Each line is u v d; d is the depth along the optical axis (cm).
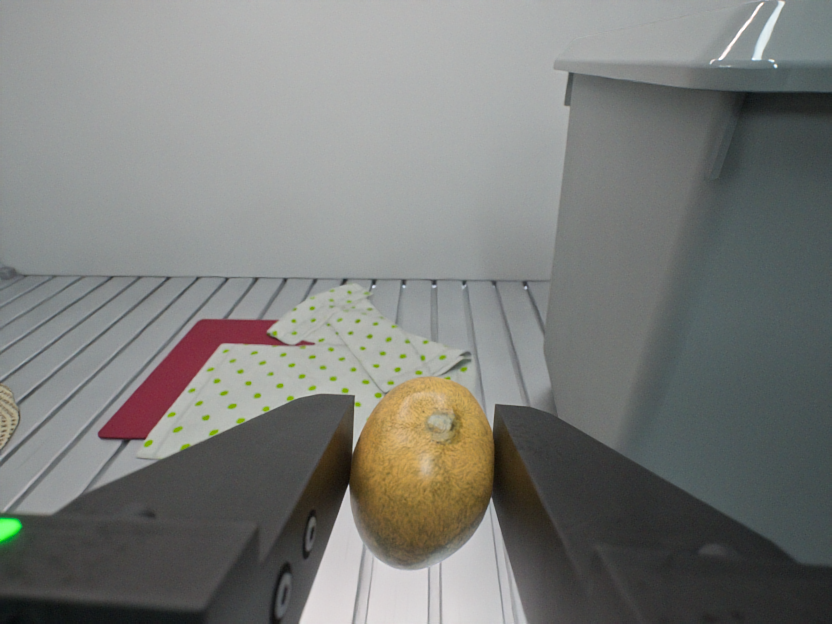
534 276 78.6
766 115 14.7
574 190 37.4
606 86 28.7
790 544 28.0
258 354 58.6
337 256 77.7
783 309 18.6
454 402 10.8
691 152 17.4
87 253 78.8
